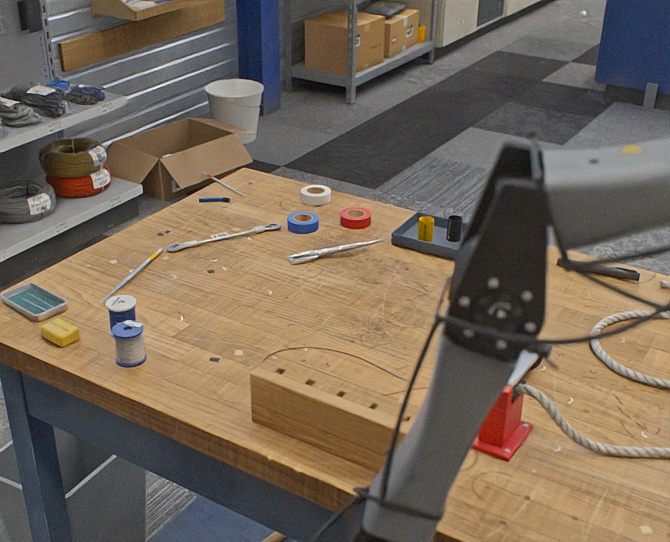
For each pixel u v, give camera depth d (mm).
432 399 679
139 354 1308
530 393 1124
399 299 1477
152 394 1251
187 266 1573
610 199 581
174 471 1340
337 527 1193
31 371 1352
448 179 4240
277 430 1178
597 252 3602
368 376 1290
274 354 1336
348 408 1098
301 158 4464
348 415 1097
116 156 4046
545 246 596
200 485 1319
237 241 1657
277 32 4899
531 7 7171
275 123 4903
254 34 4906
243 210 1774
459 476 1108
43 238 3429
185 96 4664
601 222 589
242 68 4974
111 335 1377
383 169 4344
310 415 1133
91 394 1292
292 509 1228
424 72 5736
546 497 1076
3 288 3341
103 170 3718
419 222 1634
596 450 1136
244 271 1558
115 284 1518
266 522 1271
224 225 1715
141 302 1467
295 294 1491
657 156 588
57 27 3860
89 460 2212
